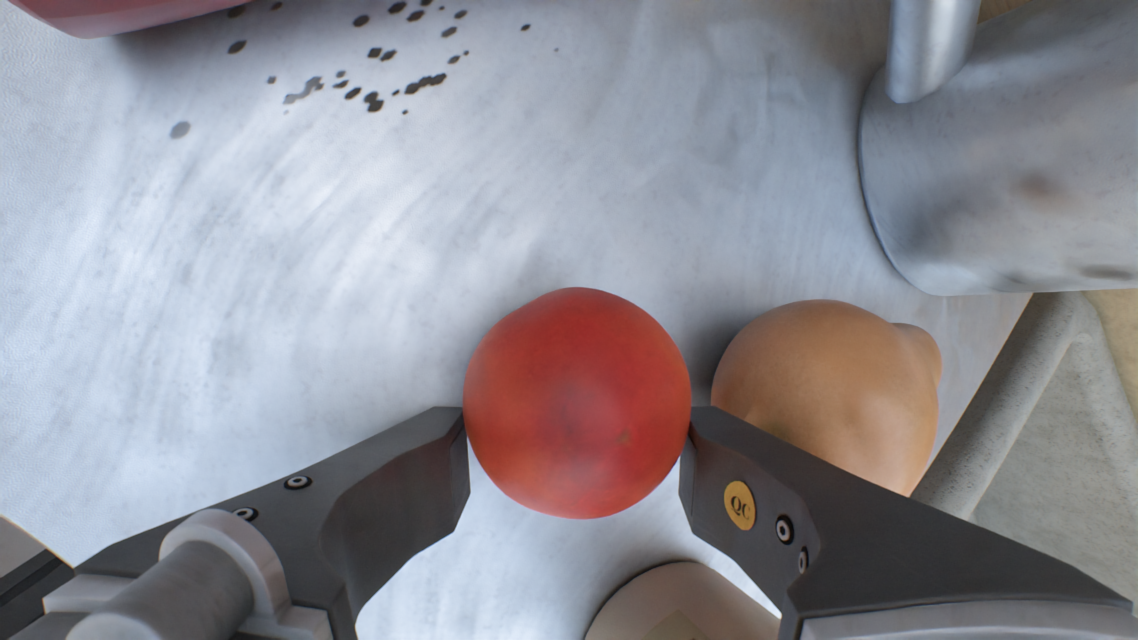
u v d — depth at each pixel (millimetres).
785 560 83
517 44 141
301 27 121
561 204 147
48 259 102
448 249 137
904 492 114
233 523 52
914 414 108
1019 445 394
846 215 187
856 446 111
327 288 127
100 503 107
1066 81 119
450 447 114
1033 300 304
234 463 119
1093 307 298
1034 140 126
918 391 110
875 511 72
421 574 136
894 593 53
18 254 100
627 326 108
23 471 101
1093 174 117
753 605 136
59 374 104
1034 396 271
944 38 137
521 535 146
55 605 53
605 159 152
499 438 105
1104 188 116
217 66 114
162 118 110
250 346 120
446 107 135
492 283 141
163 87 110
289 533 70
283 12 119
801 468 90
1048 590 50
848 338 117
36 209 101
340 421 128
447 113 135
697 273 164
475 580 142
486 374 110
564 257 148
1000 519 471
